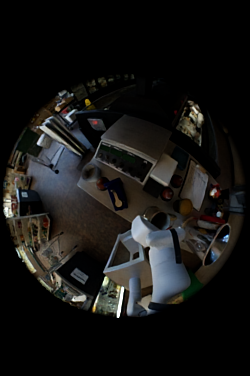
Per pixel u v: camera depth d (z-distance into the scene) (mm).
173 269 67
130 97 231
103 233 1264
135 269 381
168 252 105
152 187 331
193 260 988
